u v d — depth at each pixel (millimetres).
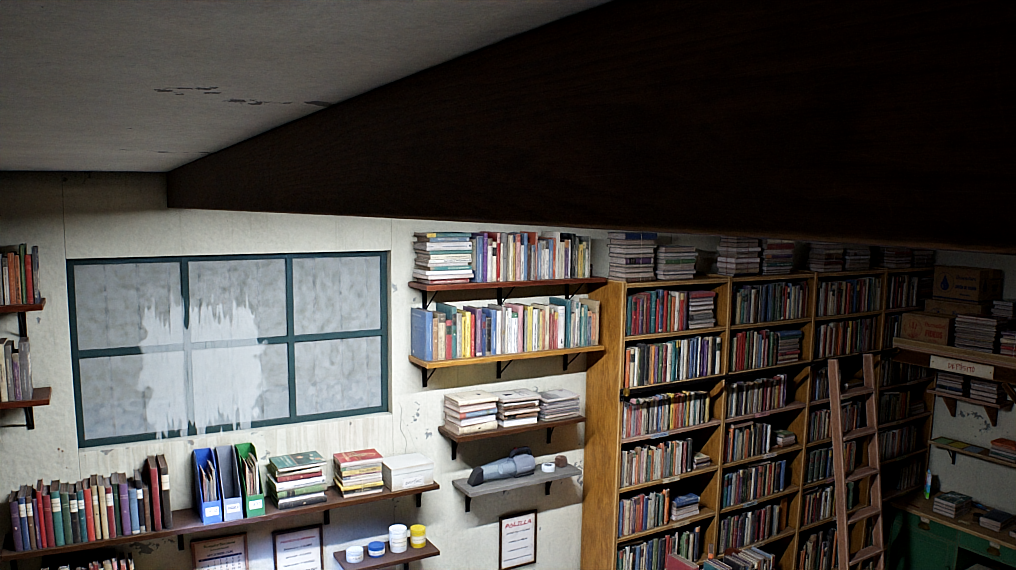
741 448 4673
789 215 377
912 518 5371
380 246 3657
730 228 414
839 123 348
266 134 1402
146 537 3027
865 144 337
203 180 2155
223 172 1842
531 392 4014
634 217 485
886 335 5334
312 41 631
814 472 5083
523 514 4224
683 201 445
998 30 279
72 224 2976
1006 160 280
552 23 565
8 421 2922
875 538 4931
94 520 2943
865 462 5412
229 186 1773
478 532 4107
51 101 959
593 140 519
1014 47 274
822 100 356
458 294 3895
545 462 4281
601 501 4272
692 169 437
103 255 3048
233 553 3435
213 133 1451
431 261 3574
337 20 558
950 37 297
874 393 4926
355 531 3744
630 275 4128
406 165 811
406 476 3625
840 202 350
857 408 5268
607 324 4153
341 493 3511
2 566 2951
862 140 338
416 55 694
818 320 5138
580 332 4057
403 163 818
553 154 563
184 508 3314
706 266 4746
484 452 4072
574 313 4009
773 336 4708
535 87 580
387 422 3771
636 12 472
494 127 639
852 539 5521
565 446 4340
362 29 588
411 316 3757
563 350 3963
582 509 4441
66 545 2883
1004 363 4592
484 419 3832
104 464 3127
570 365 4296
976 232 293
